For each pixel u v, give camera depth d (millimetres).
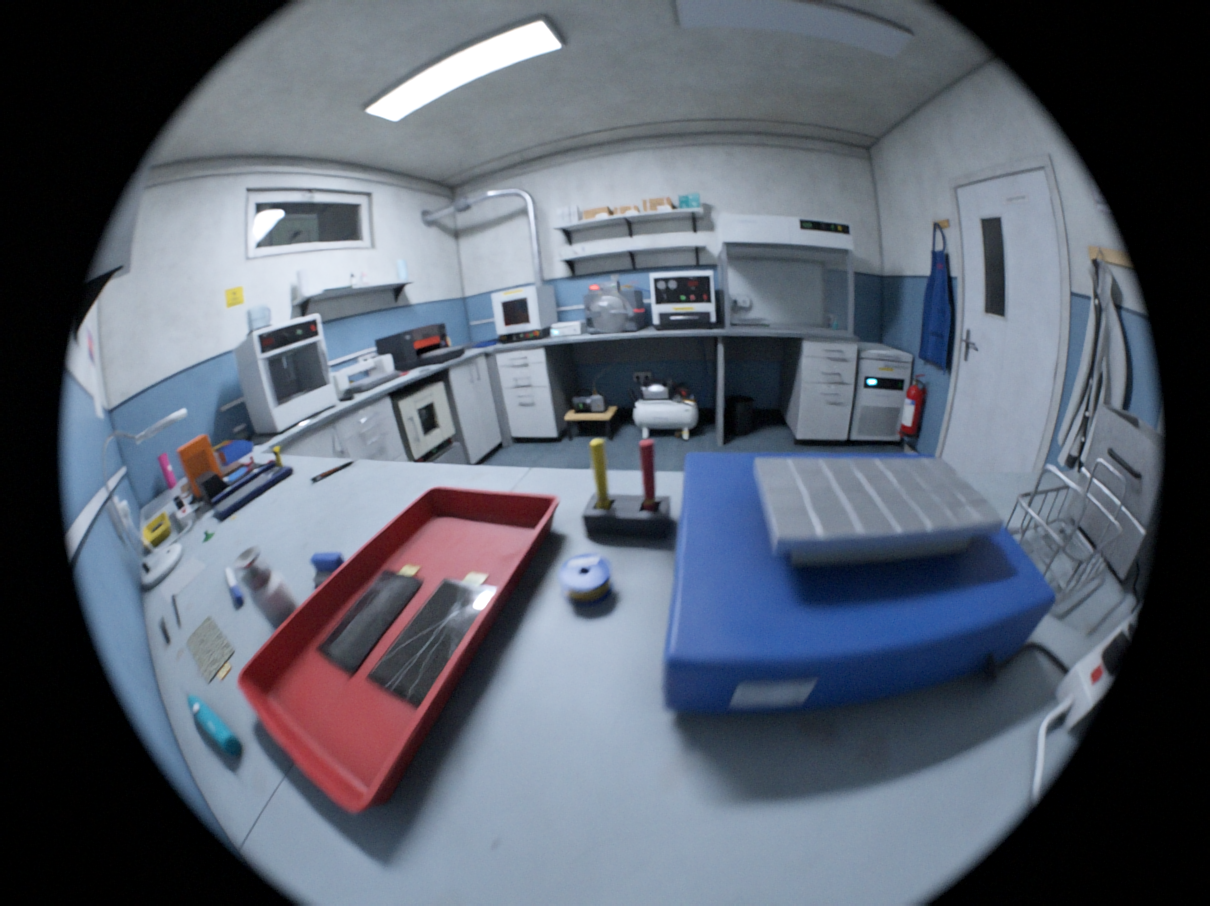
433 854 92
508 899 71
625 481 529
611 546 394
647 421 2865
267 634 239
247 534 430
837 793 114
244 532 435
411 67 807
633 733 193
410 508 433
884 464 250
